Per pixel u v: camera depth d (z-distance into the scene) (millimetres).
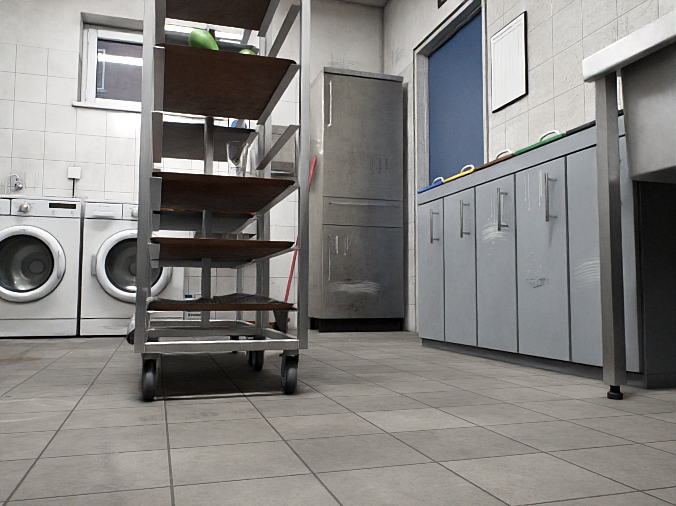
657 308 1654
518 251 2184
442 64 4017
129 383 1693
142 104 1410
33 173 3986
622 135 1713
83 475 829
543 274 2040
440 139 4018
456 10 3689
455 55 3842
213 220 2225
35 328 3393
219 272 4320
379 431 1105
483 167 2429
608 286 1479
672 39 1286
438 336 2784
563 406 1363
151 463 890
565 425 1162
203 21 1989
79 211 3502
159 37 1740
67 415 1241
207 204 1834
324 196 4073
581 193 1867
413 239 4180
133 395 1491
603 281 1496
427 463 895
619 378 1457
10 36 4001
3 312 3347
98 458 916
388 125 4252
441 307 2762
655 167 1404
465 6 3544
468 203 2546
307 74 1543
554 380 1785
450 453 952
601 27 2440
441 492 763
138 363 2189
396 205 4182
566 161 1954
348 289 4073
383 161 4220
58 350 2688
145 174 1401
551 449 980
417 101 4190
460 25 3746
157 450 964
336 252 4065
